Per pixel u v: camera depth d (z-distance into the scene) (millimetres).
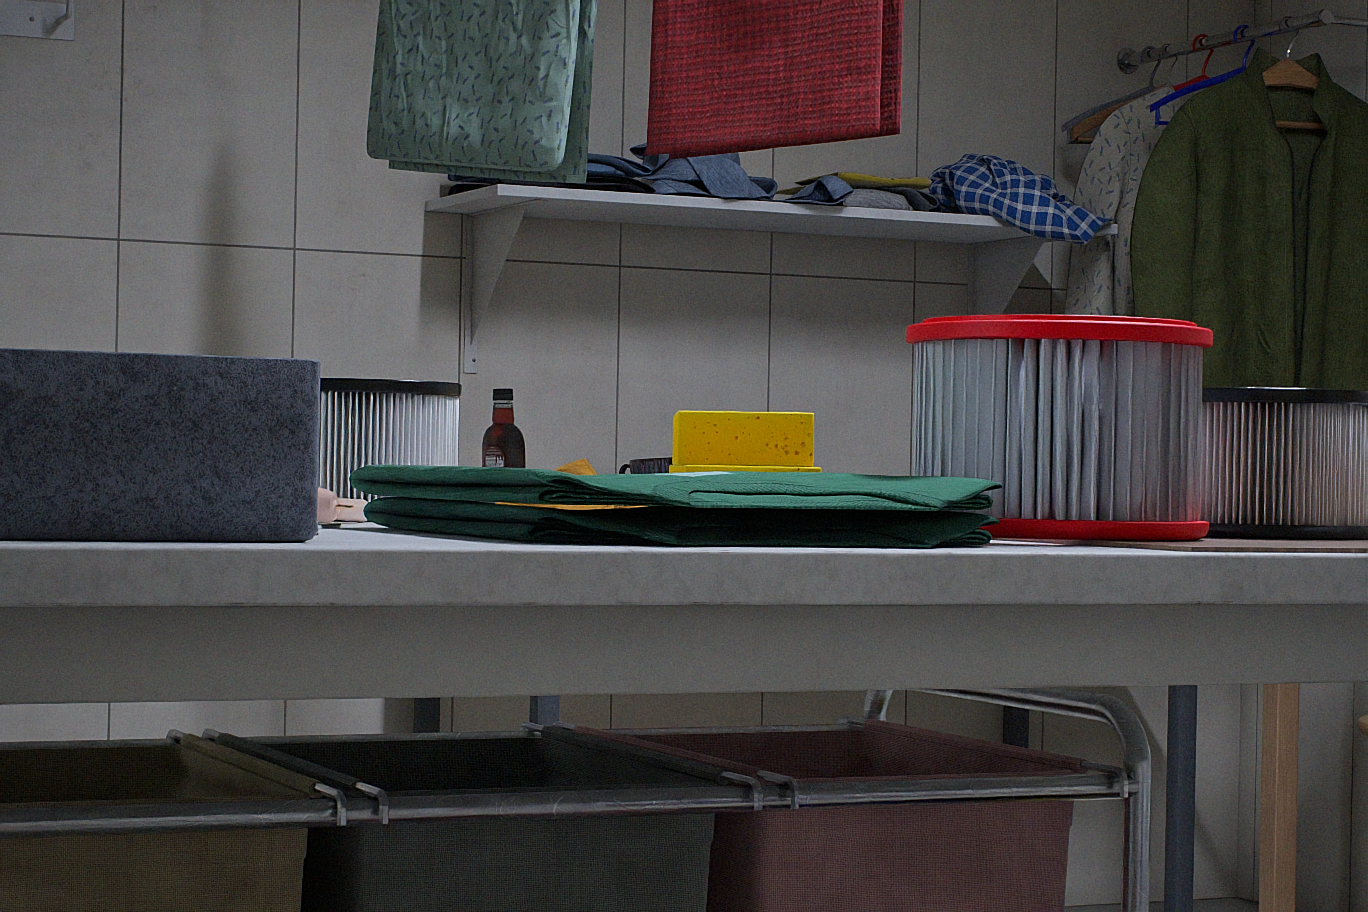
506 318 4988
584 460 1987
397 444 1890
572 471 1976
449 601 1348
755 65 3560
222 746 1906
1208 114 4959
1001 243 5291
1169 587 1519
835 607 1474
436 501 1616
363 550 1330
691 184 4855
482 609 1392
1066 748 5481
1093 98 5496
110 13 4690
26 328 4636
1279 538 1786
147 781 1975
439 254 4935
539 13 3917
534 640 1404
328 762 2030
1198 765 5611
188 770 1957
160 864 1667
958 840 1895
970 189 5005
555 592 1370
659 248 5111
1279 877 4756
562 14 3870
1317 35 5465
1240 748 5650
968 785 1854
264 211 4803
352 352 4870
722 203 4765
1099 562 1501
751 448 2062
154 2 4721
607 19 5065
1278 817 4755
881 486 1582
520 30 3954
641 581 1389
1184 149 4930
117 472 1331
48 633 1303
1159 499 1660
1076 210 5033
